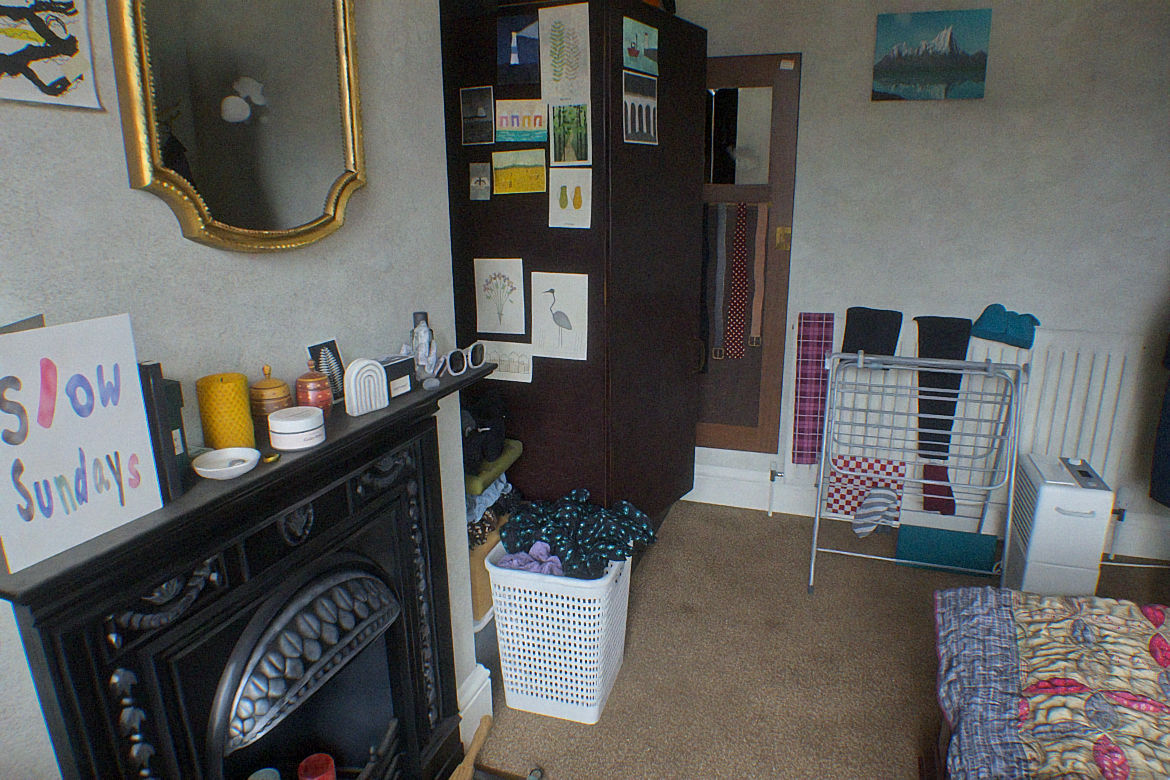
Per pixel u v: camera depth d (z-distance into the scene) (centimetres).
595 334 195.3
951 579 247.7
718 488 310.0
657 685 195.7
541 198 190.7
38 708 74.6
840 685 194.3
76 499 66.9
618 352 198.2
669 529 288.9
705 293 276.1
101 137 76.8
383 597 123.8
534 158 188.2
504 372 207.2
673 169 209.0
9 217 68.4
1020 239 249.3
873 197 262.3
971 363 227.8
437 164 142.4
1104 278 243.2
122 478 71.3
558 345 199.2
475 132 191.8
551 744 174.2
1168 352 188.1
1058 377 248.7
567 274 193.4
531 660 179.2
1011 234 249.8
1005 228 250.0
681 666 203.7
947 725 139.8
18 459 61.5
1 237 67.9
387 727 144.3
